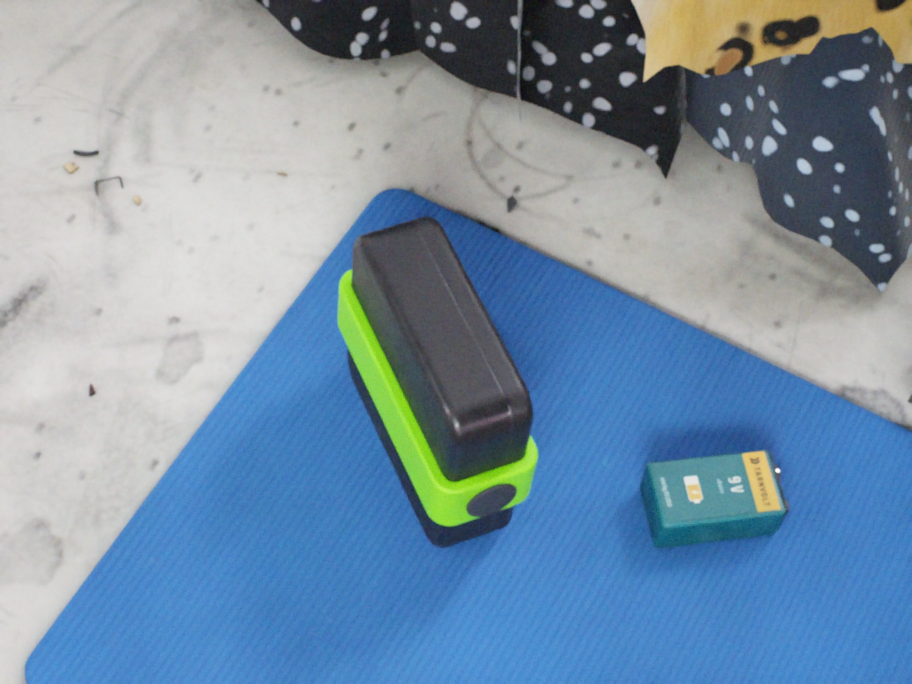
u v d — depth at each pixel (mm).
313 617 600
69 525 616
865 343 690
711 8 626
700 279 700
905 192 682
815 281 704
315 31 732
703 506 617
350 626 600
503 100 743
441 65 740
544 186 719
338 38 732
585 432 651
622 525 631
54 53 738
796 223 696
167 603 598
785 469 649
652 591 617
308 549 615
